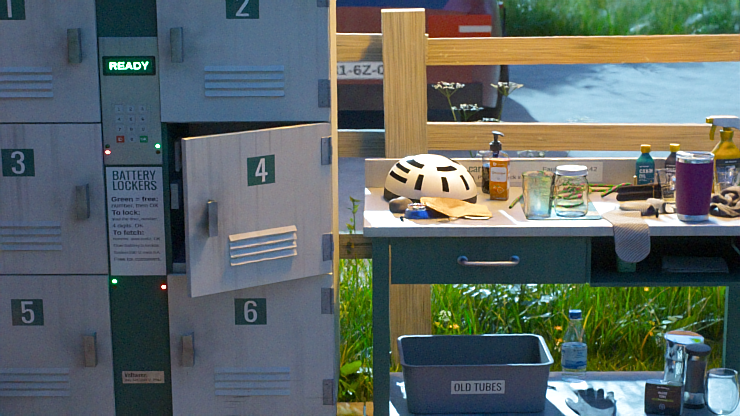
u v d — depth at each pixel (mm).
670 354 4344
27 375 4166
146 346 4168
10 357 4154
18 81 3976
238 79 3966
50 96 3978
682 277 4152
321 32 3945
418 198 4229
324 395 4175
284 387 4165
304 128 3959
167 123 4037
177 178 4226
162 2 3925
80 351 4148
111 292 4132
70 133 4007
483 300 5596
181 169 4311
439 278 4086
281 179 3950
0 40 3952
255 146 3887
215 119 3997
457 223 4054
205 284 3882
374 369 4149
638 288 5916
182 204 4328
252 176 3898
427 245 4065
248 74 3969
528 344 4502
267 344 4142
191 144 3783
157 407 4209
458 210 4194
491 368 4238
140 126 4014
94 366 4123
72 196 4047
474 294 5379
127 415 4215
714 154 4374
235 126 4478
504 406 4276
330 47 3975
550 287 5787
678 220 4074
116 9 3954
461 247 4066
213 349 4145
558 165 4487
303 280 4100
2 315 4126
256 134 3882
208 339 4138
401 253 4070
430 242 4063
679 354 4329
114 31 3967
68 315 4124
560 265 4076
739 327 4556
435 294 5574
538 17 14237
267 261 3974
